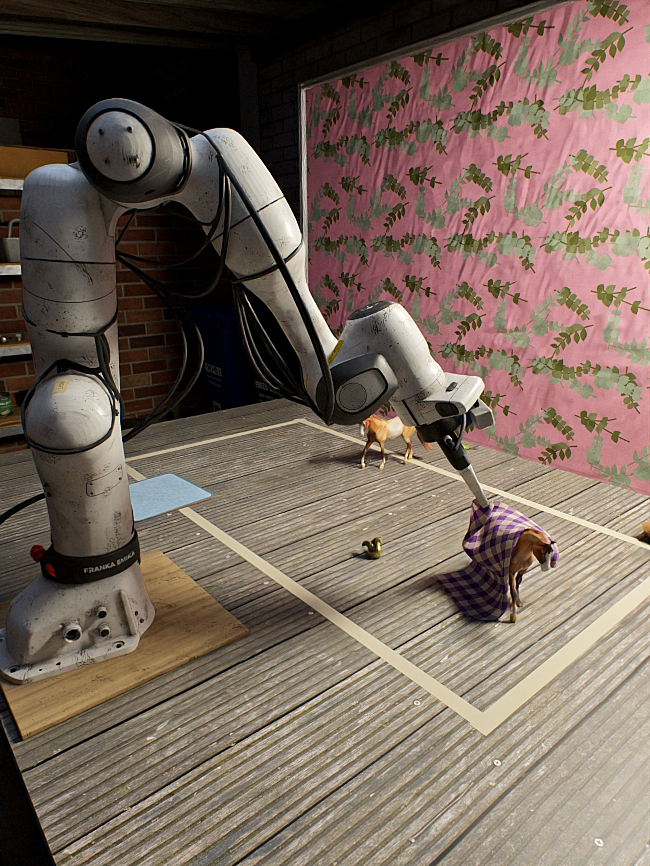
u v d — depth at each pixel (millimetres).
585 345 1390
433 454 1619
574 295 1386
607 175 1277
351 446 1688
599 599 956
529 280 1468
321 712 730
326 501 1328
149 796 620
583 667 804
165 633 867
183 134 654
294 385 824
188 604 937
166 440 1751
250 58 3546
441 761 660
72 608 797
